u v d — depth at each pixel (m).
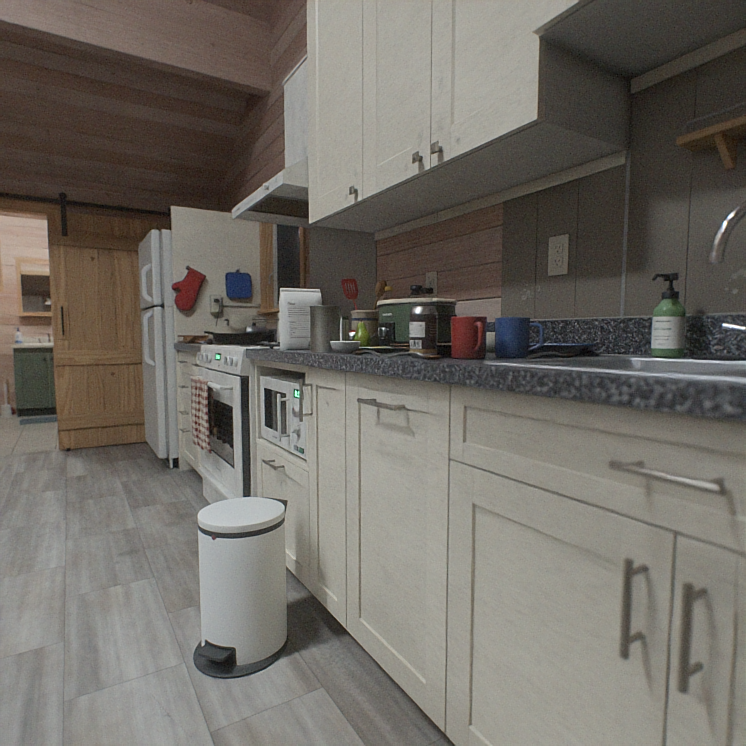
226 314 3.648
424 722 1.246
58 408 4.112
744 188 1.069
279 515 1.494
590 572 0.763
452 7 1.326
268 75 3.401
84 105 3.558
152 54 3.028
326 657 1.498
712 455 0.610
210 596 1.440
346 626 1.466
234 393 2.119
